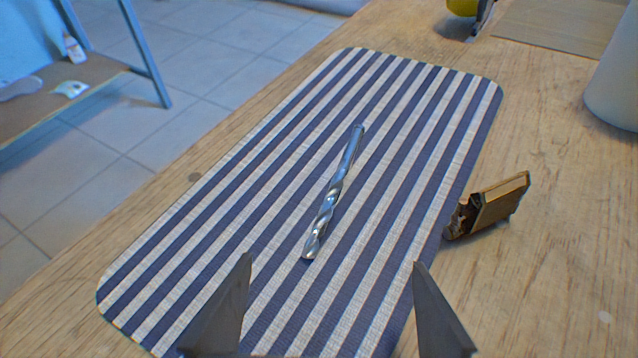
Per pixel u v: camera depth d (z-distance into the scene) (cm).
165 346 20.9
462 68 38.9
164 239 25.9
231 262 24.4
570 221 25.4
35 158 165.9
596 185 27.4
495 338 20.5
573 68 38.0
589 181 27.7
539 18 45.5
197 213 27.3
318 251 24.6
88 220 140.1
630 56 28.4
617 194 26.8
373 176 28.9
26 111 156.6
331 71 39.3
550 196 27.0
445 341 12.7
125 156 163.5
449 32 44.3
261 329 21.3
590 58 39.0
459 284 22.8
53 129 179.7
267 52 218.8
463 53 40.9
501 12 47.4
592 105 32.9
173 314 22.2
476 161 29.7
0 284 123.0
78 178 155.7
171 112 183.7
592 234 24.6
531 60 39.4
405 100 35.3
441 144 31.0
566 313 21.2
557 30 43.3
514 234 25.0
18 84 159.5
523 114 33.4
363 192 27.9
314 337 20.9
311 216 26.6
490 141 31.2
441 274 23.3
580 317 21.0
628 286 22.0
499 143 31.0
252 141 32.4
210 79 202.2
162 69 212.2
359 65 39.8
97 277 24.3
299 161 30.4
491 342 20.4
